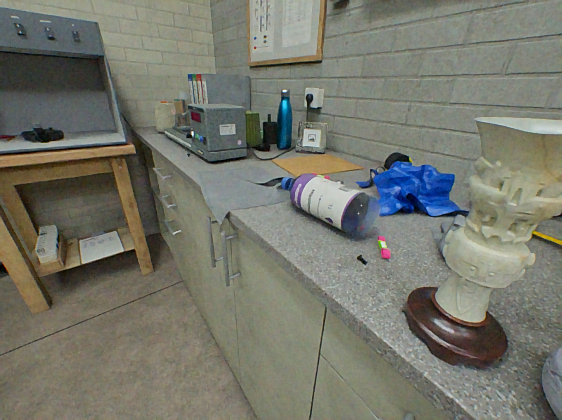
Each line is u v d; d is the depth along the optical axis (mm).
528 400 236
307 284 386
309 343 465
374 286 364
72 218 1708
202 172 810
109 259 1783
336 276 380
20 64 1256
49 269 1355
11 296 1463
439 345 267
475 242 240
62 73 1354
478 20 657
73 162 1225
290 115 1076
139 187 1889
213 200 629
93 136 1364
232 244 668
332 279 374
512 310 332
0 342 1210
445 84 747
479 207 227
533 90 609
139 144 1785
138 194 1903
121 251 1543
